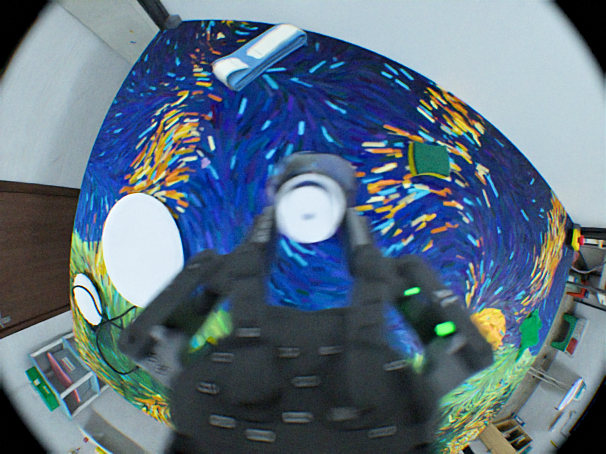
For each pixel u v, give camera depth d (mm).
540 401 900
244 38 375
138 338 51
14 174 322
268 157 387
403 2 204
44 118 405
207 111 384
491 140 377
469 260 390
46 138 472
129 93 382
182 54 377
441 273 392
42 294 618
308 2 280
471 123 377
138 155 389
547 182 373
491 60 212
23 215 440
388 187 387
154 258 384
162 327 57
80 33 315
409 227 389
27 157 383
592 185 188
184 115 385
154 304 64
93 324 381
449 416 411
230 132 386
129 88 382
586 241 398
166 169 390
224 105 383
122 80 805
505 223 385
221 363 50
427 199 386
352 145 384
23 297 441
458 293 393
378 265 82
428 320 68
